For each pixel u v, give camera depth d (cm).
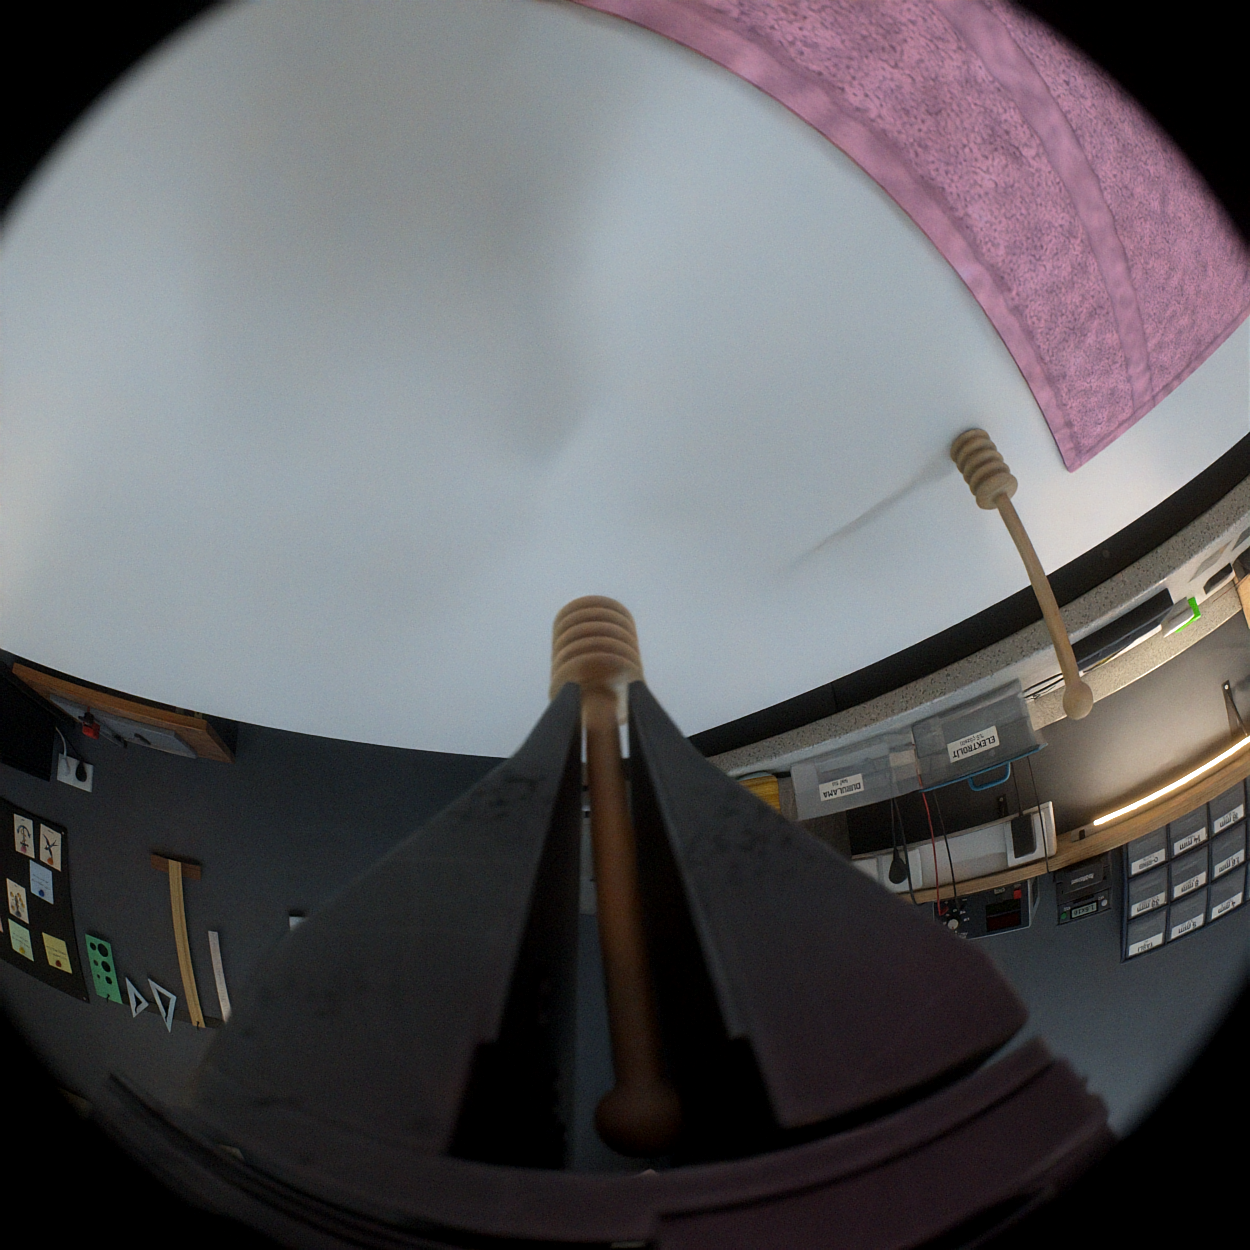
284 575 18.2
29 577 12.1
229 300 7.1
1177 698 40.9
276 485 13.4
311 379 10.2
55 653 20.7
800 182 6.8
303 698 32.9
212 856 86.3
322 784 117.1
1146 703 47.7
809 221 7.7
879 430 14.1
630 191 7.2
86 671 24.8
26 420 5.5
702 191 7.2
